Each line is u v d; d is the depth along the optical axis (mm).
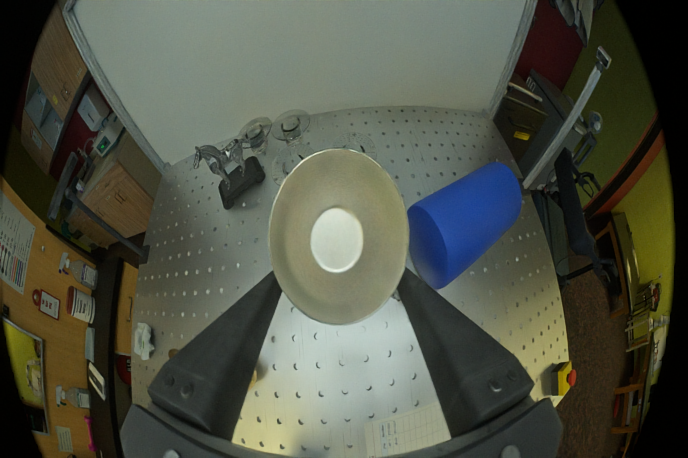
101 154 672
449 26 373
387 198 127
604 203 790
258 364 381
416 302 90
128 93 320
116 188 871
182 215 540
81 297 343
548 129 803
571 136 676
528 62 817
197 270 472
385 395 346
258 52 426
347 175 142
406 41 437
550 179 1167
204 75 423
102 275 486
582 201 883
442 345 62
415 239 386
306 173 124
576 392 594
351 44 450
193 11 259
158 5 186
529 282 381
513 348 333
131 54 235
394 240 130
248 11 322
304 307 112
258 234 489
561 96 678
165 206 568
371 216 159
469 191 321
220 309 427
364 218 166
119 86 278
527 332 337
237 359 61
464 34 381
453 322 69
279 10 343
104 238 1306
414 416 322
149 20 201
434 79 535
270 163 571
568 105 642
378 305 109
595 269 332
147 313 428
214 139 626
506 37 332
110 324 409
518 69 918
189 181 592
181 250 494
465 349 56
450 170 521
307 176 129
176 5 219
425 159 538
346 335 395
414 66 504
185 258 483
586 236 338
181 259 483
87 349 334
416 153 548
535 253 406
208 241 495
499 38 347
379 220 152
